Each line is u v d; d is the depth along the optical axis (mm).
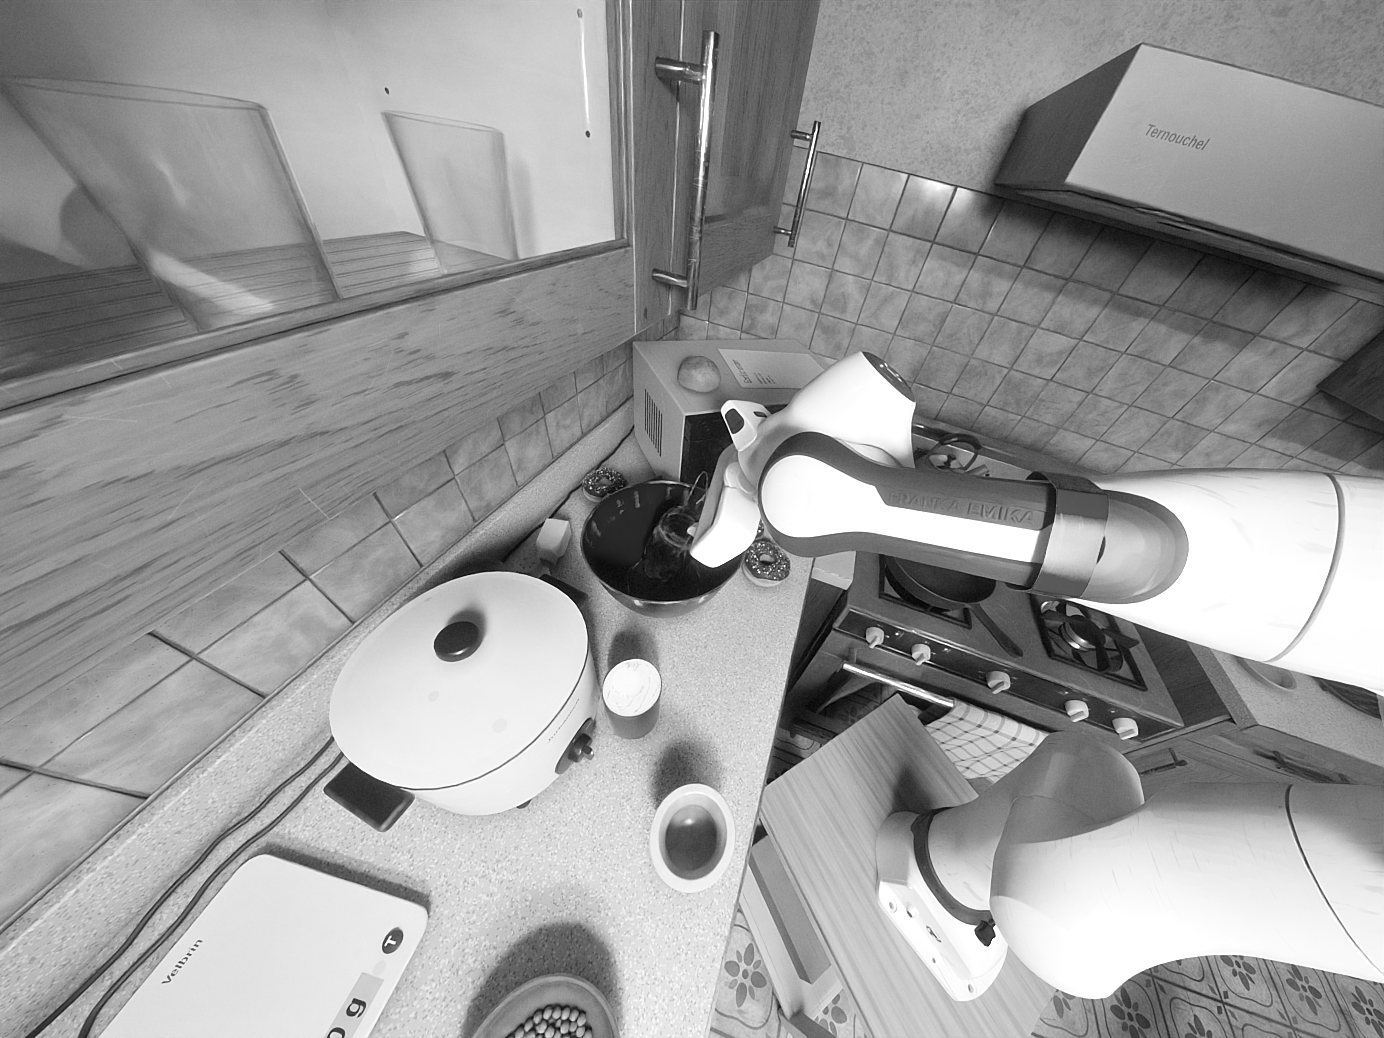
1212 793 295
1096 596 201
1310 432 912
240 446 127
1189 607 195
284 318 129
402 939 385
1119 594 195
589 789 517
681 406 728
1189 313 851
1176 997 1096
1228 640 199
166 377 107
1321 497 176
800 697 1198
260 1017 336
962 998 518
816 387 366
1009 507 215
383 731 360
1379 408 736
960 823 489
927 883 523
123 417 102
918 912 551
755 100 431
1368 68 584
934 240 914
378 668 393
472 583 487
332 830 445
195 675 381
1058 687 820
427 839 455
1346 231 425
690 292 341
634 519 773
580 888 448
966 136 787
